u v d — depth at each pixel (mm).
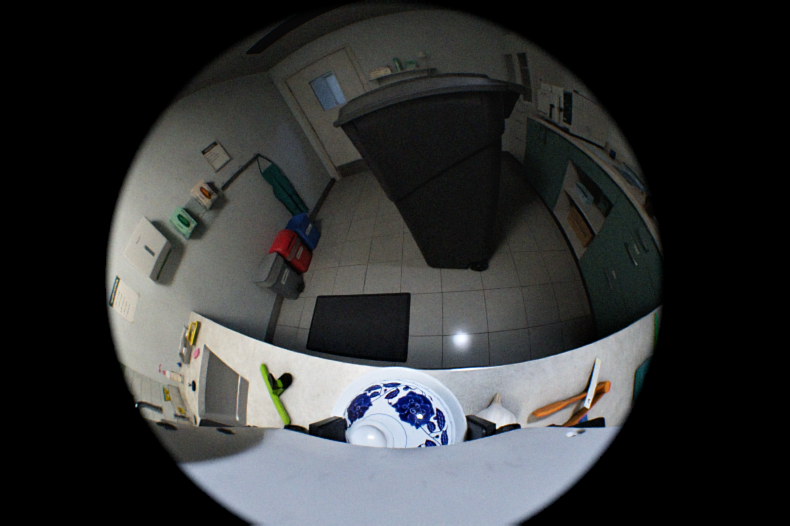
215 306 929
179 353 486
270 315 1496
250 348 343
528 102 711
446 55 719
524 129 1080
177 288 604
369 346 1173
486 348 928
